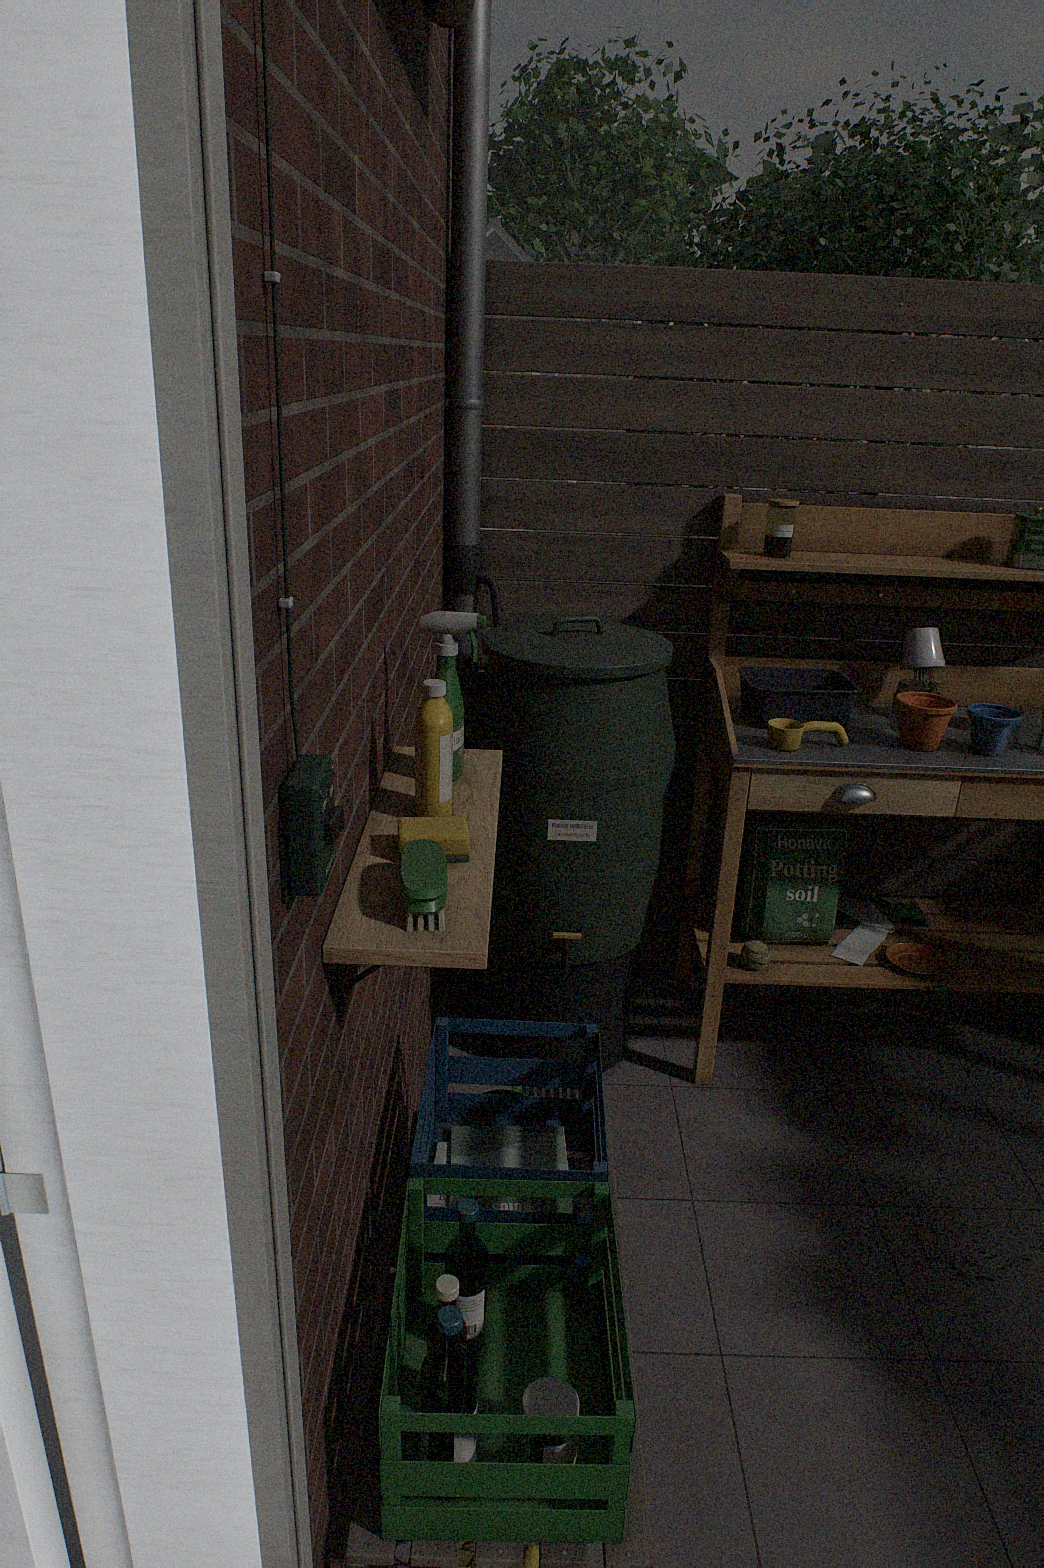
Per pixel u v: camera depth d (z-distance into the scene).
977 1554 1.659
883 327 2.521
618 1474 1.266
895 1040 2.954
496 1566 1.296
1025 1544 1.675
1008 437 2.610
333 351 1.103
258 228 0.785
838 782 2.430
